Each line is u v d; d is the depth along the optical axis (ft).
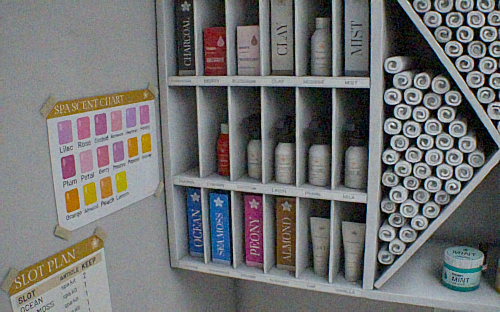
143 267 3.182
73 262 2.580
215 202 3.273
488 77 2.612
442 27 2.522
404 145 2.738
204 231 3.312
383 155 2.776
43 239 2.382
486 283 2.934
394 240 2.855
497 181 3.439
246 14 3.143
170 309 3.510
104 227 2.808
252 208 3.223
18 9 2.119
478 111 2.501
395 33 3.016
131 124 2.962
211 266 3.332
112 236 2.879
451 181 2.656
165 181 3.319
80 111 2.554
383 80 2.703
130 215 3.026
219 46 3.042
